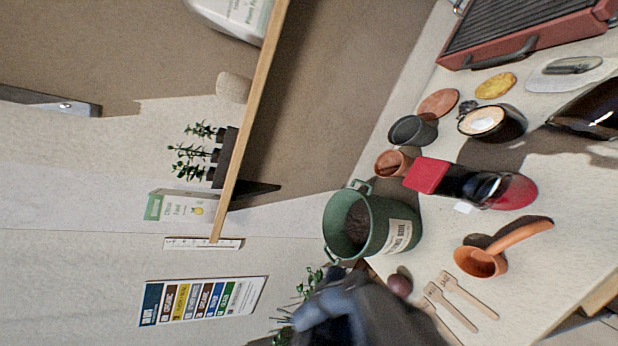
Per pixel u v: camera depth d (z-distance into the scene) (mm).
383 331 55
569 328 548
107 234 568
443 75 606
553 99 363
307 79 553
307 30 504
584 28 316
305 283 917
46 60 395
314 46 524
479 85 485
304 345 92
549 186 338
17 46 377
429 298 466
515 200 346
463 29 487
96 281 617
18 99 383
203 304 778
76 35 393
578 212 302
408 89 657
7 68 385
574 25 315
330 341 98
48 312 613
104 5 388
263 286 844
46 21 375
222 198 434
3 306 567
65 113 436
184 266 688
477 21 454
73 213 521
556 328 520
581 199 303
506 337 335
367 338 55
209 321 836
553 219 323
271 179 648
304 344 92
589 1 287
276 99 551
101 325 689
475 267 393
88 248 569
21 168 453
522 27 358
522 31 360
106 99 446
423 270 497
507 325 338
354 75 586
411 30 580
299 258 837
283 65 521
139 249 615
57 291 595
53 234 528
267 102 547
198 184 585
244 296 827
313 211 754
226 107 523
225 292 786
